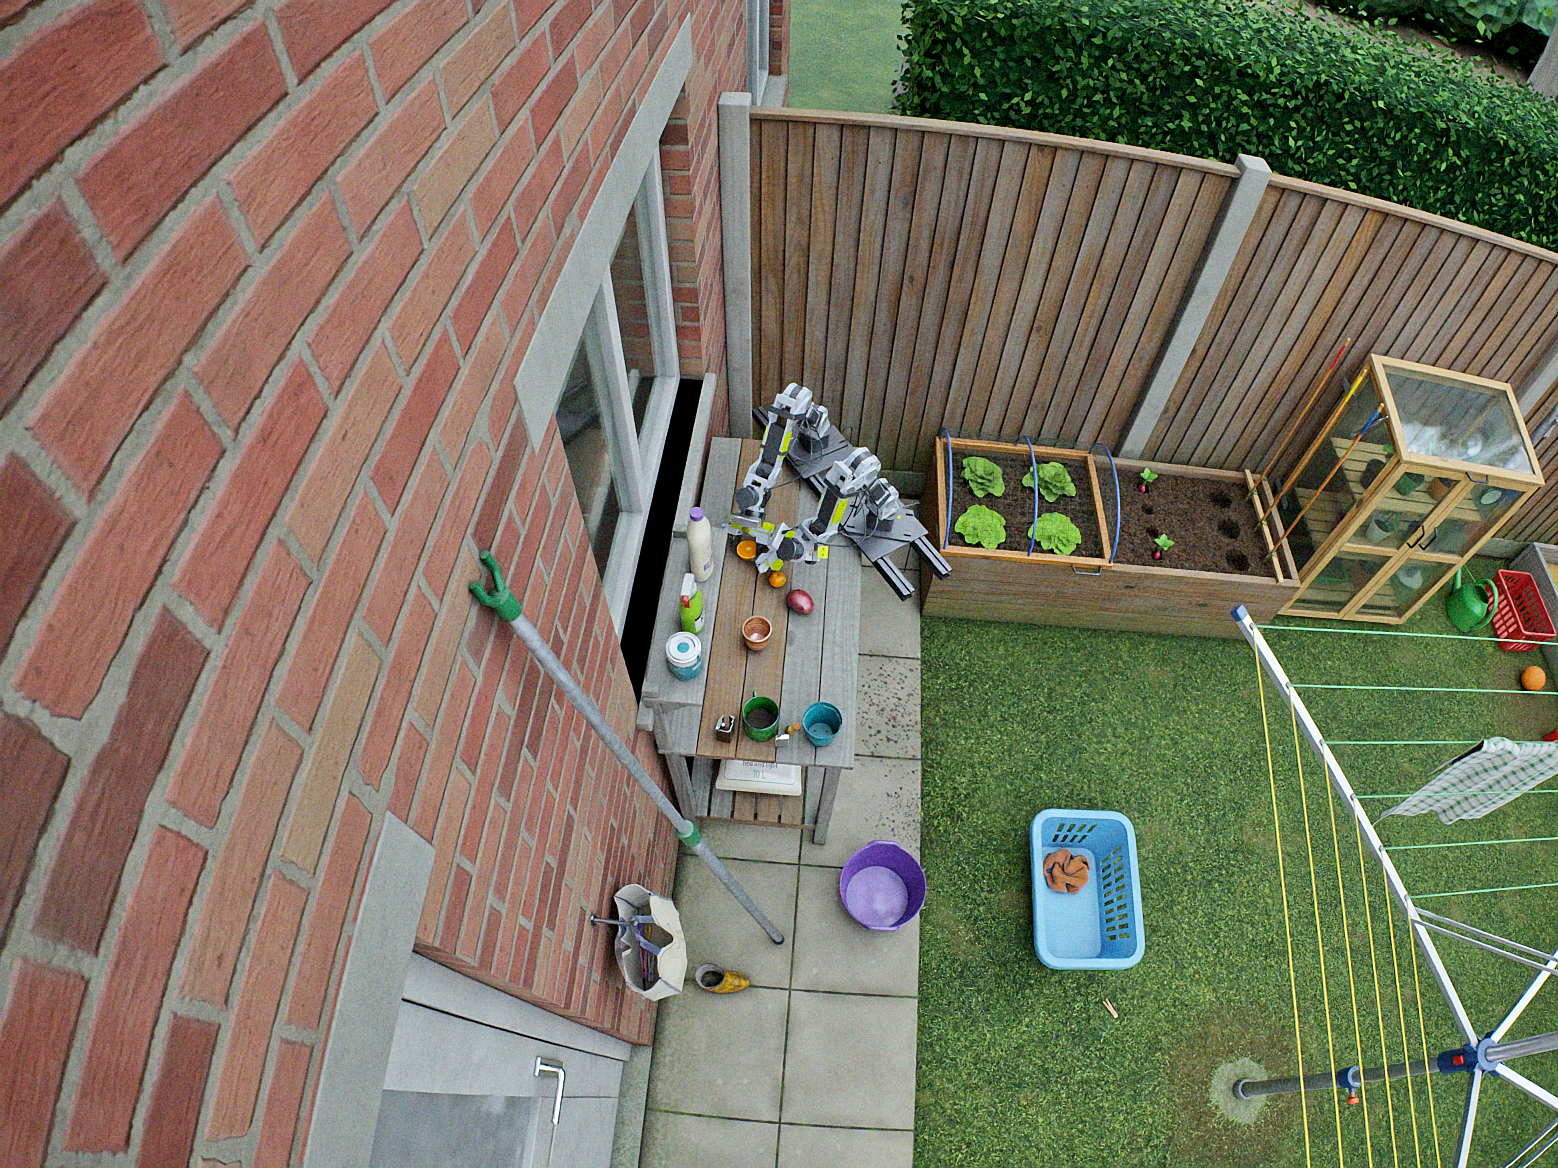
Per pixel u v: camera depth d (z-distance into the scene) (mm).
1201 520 3374
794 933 2803
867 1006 2666
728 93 2428
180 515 454
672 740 2298
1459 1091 2386
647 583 2264
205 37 392
